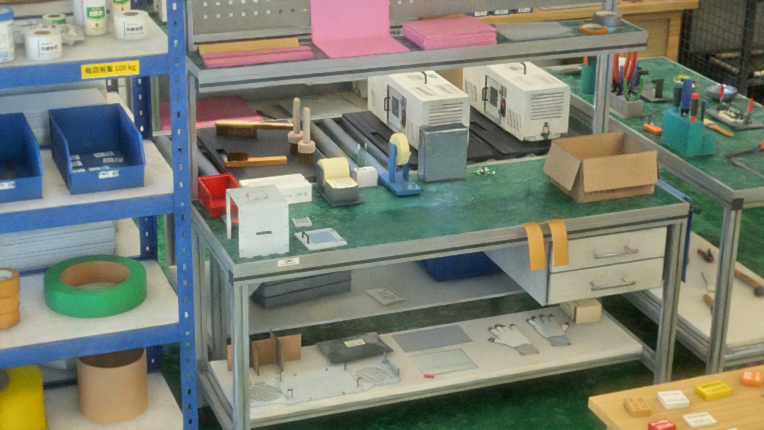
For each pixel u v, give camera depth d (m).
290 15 4.316
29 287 4.370
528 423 4.698
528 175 4.653
